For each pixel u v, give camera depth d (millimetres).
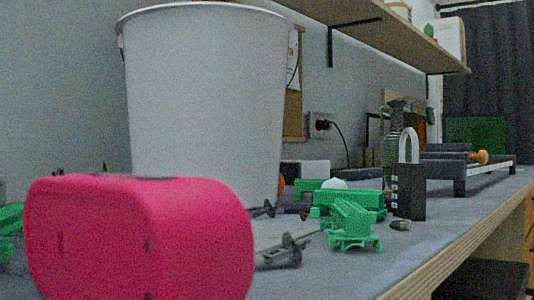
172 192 181
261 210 511
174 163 556
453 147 778
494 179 1143
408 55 1868
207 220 180
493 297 977
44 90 703
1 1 635
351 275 280
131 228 173
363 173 1172
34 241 236
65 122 735
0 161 645
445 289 1059
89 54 769
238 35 549
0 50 639
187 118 547
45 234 226
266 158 598
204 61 541
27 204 239
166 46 544
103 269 188
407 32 1493
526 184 984
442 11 2624
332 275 281
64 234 211
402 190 504
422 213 485
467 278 1142
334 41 1502
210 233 179
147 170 577
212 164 555
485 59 2311
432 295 1057
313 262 315
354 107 1626
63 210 211
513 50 2221
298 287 257
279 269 297
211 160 554
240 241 191
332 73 1490
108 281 186
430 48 1723
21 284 249
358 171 1148
